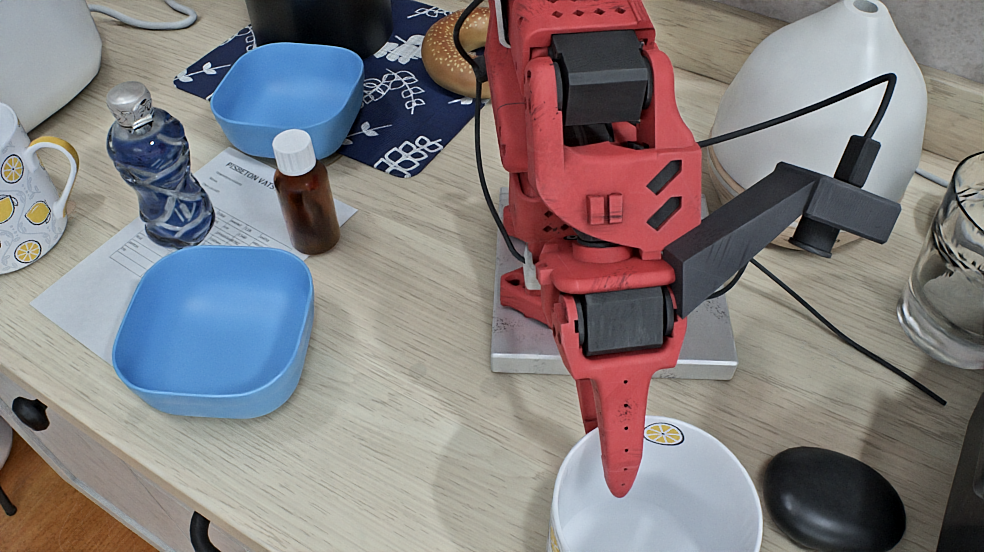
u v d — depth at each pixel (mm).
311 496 374
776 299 458
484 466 386
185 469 383
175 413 382
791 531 349
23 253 463
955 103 515
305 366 425
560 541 276
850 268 475
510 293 418
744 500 295
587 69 265
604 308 273
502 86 339
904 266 476
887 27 395
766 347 435
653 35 285
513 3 294
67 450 911
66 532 1215
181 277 429
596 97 270
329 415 405
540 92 265
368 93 588
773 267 475
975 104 508
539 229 354
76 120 573
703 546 344
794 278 469
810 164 419
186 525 706
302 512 369
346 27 584
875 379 420
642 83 267
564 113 277
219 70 611
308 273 410
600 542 355
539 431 399
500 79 341
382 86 594
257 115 557
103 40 649
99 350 430
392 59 619
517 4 290
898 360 428
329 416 404
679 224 283
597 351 278
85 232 494
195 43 642
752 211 267
